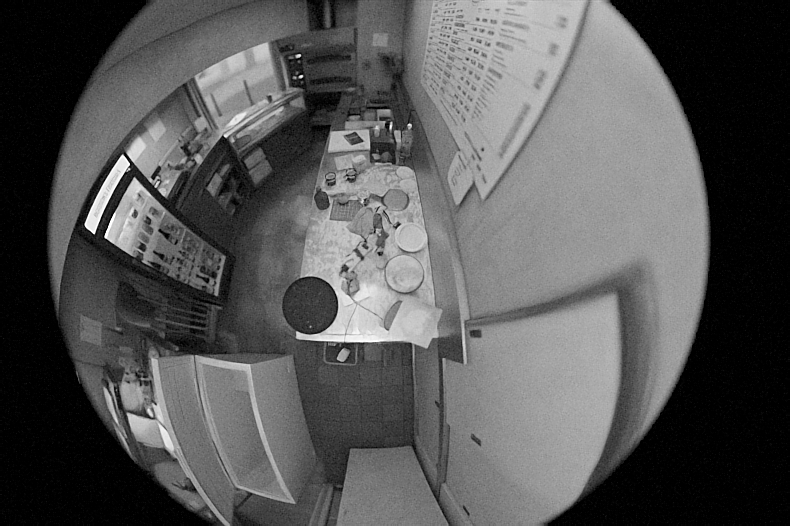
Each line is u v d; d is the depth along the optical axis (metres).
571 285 0.253
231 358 0.975
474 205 0.689
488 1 0.208
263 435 0.615
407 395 1.430
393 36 1.533
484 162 0.571
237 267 1.925
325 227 1.195
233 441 0.603
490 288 0.575
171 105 0.870
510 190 0.467
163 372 0.359
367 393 1.432
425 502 0.320
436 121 1.010
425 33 0.857
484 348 0.538
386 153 1.623
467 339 0.669
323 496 0.578
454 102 0.714
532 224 0.386
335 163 1.461
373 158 1.685
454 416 0.619
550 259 0.323
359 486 0.526
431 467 0.635
